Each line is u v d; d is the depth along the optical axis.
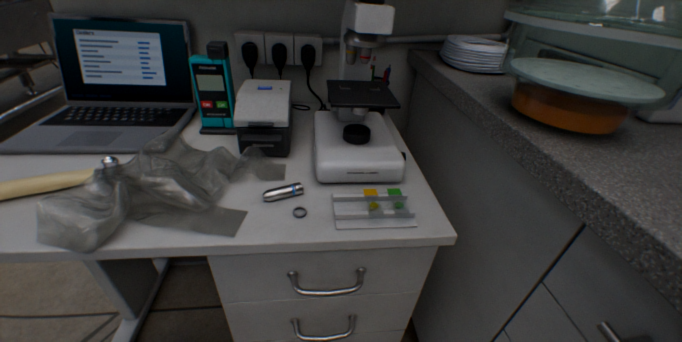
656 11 0.446
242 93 0.587
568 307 0.366
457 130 0.639
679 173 0.334
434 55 0.778
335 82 0.591
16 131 1.961
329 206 0.503
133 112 0.716
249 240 0.428
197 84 0.626
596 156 0.355
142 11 0.713
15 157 0.557
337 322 0.624
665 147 0.392
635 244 0.257
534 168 0.373
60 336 0.930
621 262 0.304
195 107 0.772
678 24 0.416
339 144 0.579
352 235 0.450
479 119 0.493
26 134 0.601
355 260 0.504
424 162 0.819
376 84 0.599
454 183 0.652
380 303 0.597
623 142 0.395
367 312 0.613
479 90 0.546
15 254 0.385
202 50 0.780
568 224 0.366
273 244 0.428
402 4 0.768
